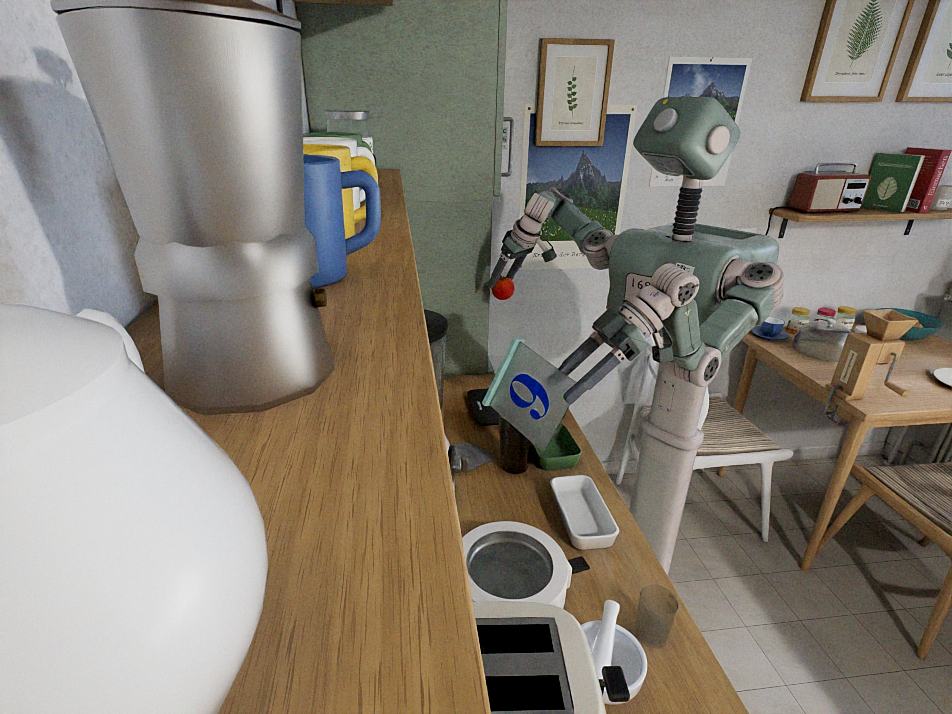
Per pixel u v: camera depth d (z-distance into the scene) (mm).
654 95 1841
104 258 334
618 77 1801
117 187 354
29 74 274
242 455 226
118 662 88
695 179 1049
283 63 218
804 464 2627
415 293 421
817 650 1732
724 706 683
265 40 206
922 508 1714
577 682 515
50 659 81
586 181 1934
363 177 442
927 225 2205
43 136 282
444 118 1224
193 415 254
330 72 1155
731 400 2458
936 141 2054
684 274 774
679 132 950
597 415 2392
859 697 1598
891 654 1725
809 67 1867
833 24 1804
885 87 1909
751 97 1889
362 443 235
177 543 99
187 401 257
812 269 2220
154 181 210
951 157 2090
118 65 186
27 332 92
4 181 253
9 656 79
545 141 1827
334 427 246
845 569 2035
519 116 1811
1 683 78
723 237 1128
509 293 1353
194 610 99
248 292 236
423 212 1309
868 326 1688
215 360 247
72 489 87
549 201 1192
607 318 789
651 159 1041
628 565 888
